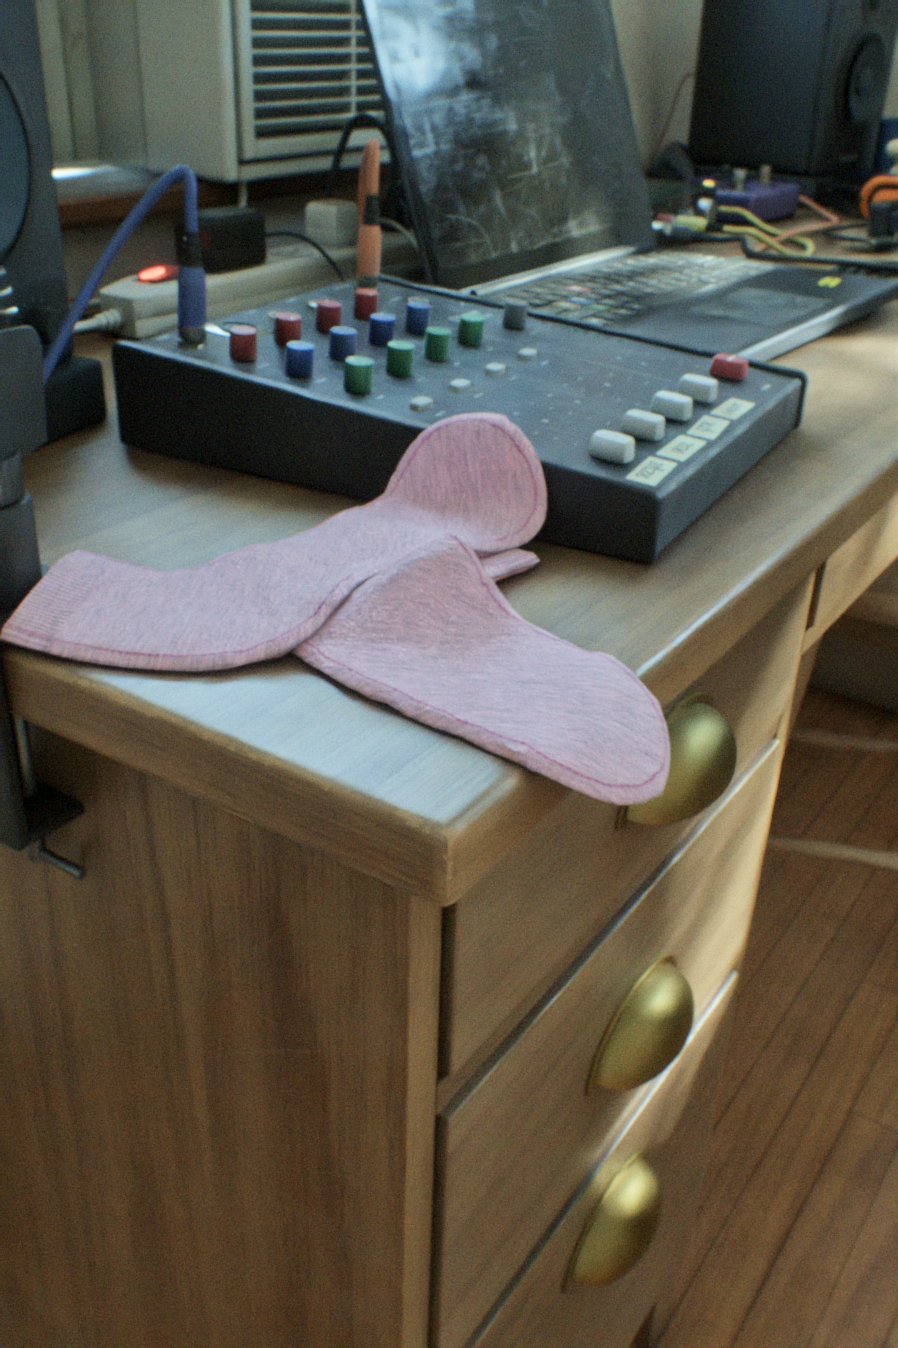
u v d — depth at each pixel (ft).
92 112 3.411
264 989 1.571
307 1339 1.863
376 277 2.477
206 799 1.352
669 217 3.850
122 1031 1.821
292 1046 1.585
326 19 3.350
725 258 3.501
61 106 3.332
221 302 2.892
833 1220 3.682
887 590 4.001
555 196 3.263
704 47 5.074
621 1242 2.279
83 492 1.926
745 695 2.139
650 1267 2.845
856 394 2.548
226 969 1.603
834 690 6.551
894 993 4.546
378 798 1.211
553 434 1.868
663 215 3.864
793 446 2.229
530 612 1.588
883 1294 3.473
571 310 2.891
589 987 1.894
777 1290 3.475
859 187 4.657
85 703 1.408
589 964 1.863
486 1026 1.594
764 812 2.493
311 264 3.113
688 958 2.331
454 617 1.473
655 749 1.344
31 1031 1.990
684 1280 3.494
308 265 3.104
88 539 1.761
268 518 1.851
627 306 2.936
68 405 2.141
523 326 2.364
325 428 1.898
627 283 3.159
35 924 1.845
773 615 2.139
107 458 2.070
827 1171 3.837
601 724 1.326
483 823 1.208
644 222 3.595
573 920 1.749
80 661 1.439
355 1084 1.539
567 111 3.303
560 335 2.359
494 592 1.504
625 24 5.107
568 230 3.308
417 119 2.855
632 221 3.545
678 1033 2.089
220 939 1.584
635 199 3.557
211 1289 1.980
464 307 2.473
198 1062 1.732
